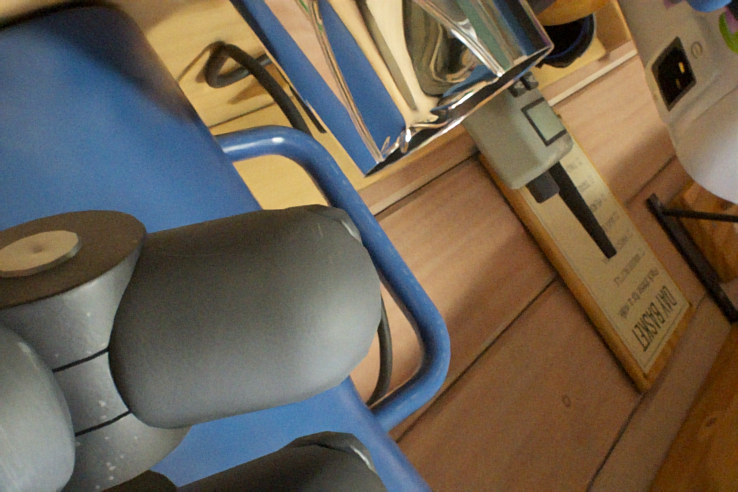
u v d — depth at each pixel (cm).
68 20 29.9
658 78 39.7
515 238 79.9
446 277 70.7
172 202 29.3
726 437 74.2
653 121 114.0
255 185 58.4
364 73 24.5
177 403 9.1
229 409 9.3
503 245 78.1
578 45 83.0
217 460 28.4
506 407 68.0
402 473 31.6
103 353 8.8
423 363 37.6
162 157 29.8
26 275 8.9
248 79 53.9
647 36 40.4
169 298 8.9
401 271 38.0
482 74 25.0
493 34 25.4
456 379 67.4
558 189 60.2
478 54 25.2
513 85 59.1
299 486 9.7
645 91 117.0
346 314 9.1
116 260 8.9
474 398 66.1
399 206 71.3
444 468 60.7
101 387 8.9
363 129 26.3
